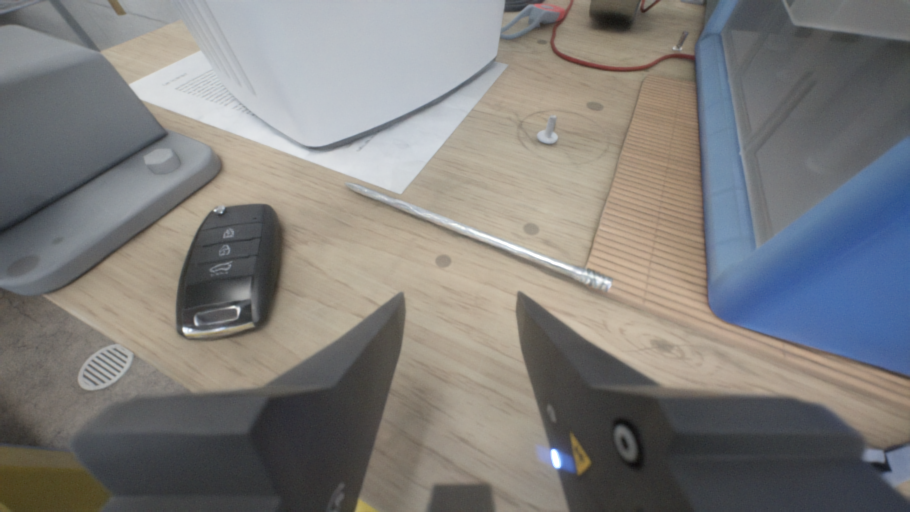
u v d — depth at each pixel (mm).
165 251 190
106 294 174
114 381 1009
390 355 107
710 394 52
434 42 238
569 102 289
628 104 288
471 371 153
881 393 146
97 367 1032
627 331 166
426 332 164
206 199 215
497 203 216
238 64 210
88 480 179
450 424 140
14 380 1010
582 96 295
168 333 162
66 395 988
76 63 178
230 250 171
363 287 178
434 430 139
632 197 215
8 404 971
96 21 1265
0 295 1176
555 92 298
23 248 172
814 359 154
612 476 64
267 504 53
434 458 133
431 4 217
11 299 1168
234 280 161
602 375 74
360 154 242
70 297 172
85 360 1048
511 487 128
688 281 178
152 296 173
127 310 169
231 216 186
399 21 208
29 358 1049
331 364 79
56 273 169
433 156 243
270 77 195
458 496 51
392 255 191
